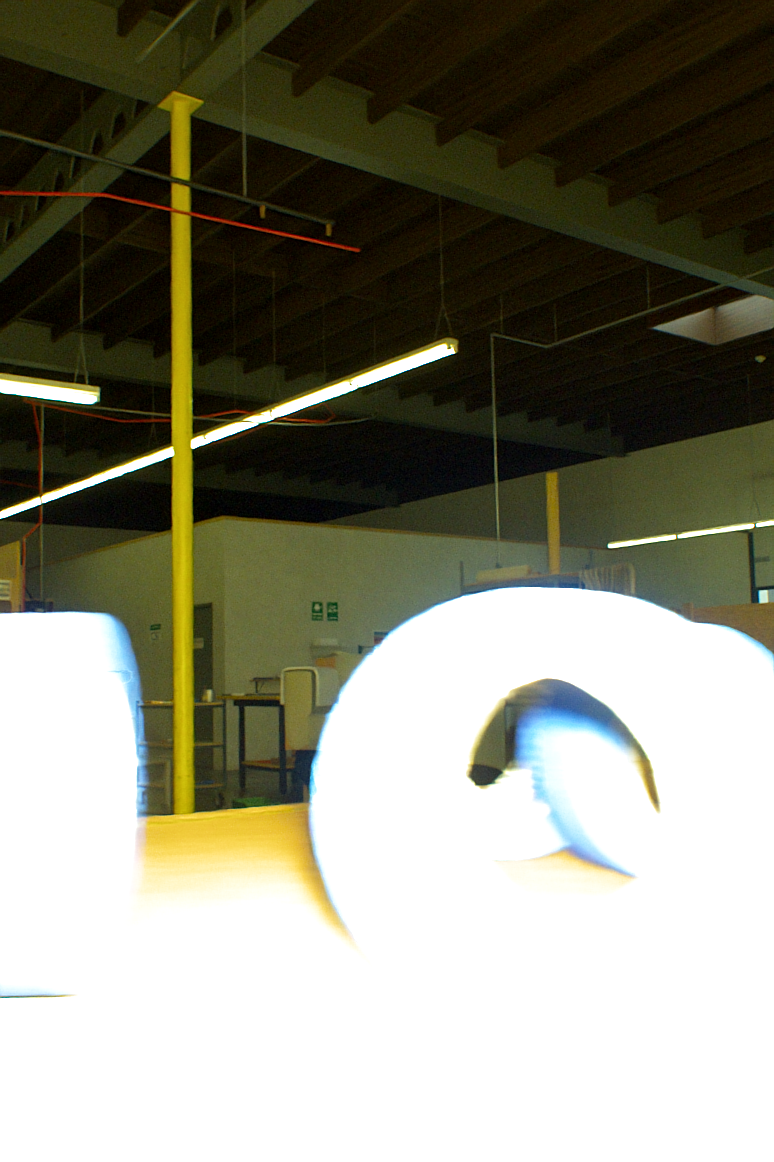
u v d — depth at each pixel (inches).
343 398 582.04
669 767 42.84
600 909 19.15
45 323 485.17
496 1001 12.43
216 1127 10.00
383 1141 9.62
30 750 12.67
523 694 29.73
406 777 12.89
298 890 21.48
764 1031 12.39
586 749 20.30
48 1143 9.72
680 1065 11.36
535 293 454.82
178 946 17.03
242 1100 10.64
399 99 292.80
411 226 401.37
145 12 252.62
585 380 593.21
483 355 550.71
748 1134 9.62
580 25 274.75
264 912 19.46
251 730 543.85
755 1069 11.20
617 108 321.26
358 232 389.17
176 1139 9.75
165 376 521.69
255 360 537.78
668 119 312.54
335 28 274.73
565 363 539.83
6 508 615.53
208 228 375.66
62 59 250.47
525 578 388.75
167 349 505.95
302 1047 12.16
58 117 320.06
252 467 813.61
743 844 11.90
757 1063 11.37
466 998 12.51
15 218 363.29
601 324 489.65
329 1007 13.65
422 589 614.90
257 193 350.28
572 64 278.03
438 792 14.14
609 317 486.10
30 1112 10.44
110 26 260.52
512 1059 11.64
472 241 413.95
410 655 12.99
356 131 301.73
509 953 12.43
